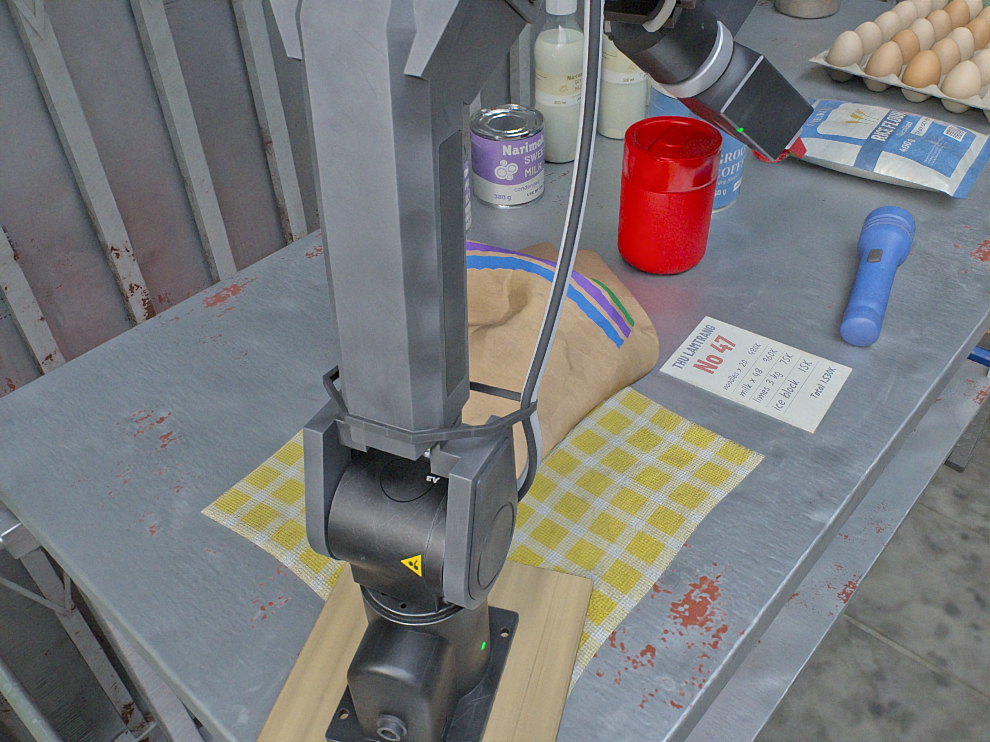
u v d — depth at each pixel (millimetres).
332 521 390
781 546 553
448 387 342
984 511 1524
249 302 776
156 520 587
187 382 695
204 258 979
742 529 564
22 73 753
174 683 499
